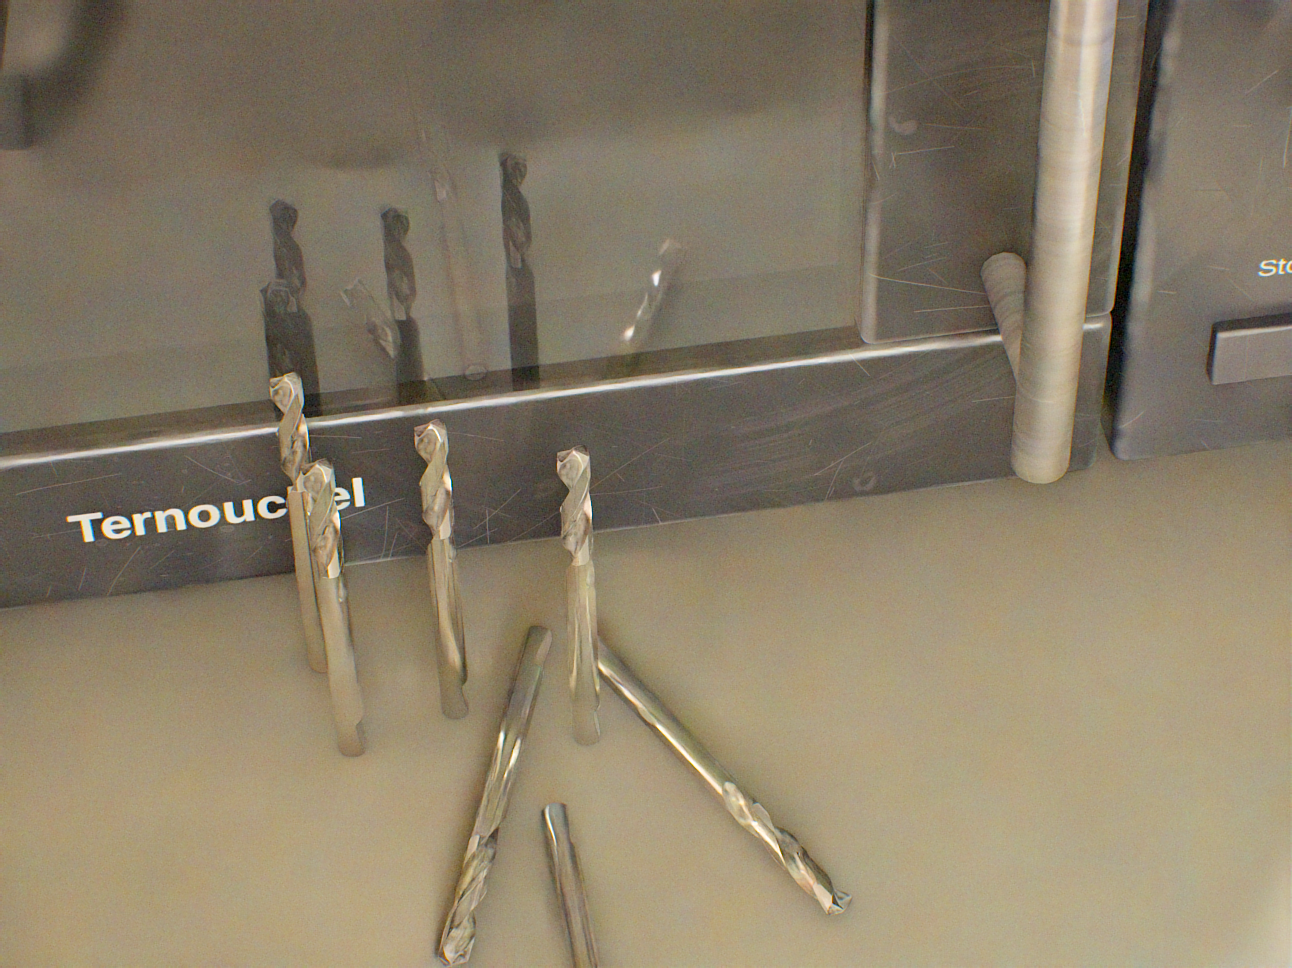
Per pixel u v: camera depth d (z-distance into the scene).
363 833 0.714
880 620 0.751
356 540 0.738
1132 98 0.681
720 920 0.697
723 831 0.713
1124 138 0.688
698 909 0.699
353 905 0.701
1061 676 0.740
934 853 0.708
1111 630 0.748
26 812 0.719
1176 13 0.666
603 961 0.691
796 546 0.766
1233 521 0.769
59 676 0.744
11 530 0.719
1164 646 0.745
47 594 0.735
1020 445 0.689
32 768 0.727
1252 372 0.739
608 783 0.722
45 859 0.711
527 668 0.735
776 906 0.699
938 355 0.725
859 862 0.707
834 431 0.737
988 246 0.704
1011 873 0.704
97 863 0.710
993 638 0.747
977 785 0.720
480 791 0.721
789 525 0.771
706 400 0.724
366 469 0.723
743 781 0.722
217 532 0.729
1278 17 0.671
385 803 0.719
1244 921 0.695
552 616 0.754
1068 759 0.724
